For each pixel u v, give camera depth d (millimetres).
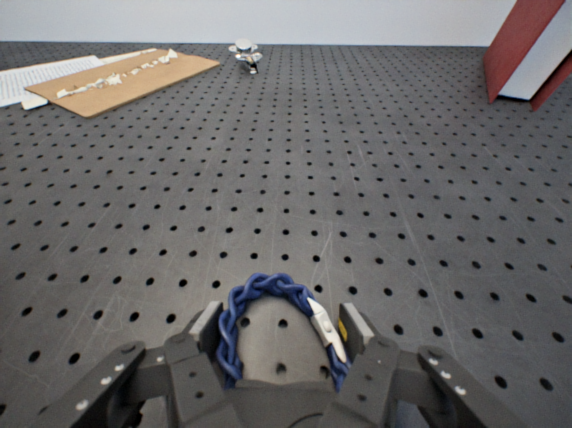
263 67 478
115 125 315
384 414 60
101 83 393
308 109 347
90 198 220
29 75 442
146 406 119
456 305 153
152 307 152
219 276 167
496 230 194
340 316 137
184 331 111
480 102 363
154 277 166
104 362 82
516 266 172
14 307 152
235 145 281
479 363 131
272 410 65
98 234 192
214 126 313
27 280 165
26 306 152
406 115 334
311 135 297
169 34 598
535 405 119
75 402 66
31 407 118
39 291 159
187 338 98
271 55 535
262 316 148
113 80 397
